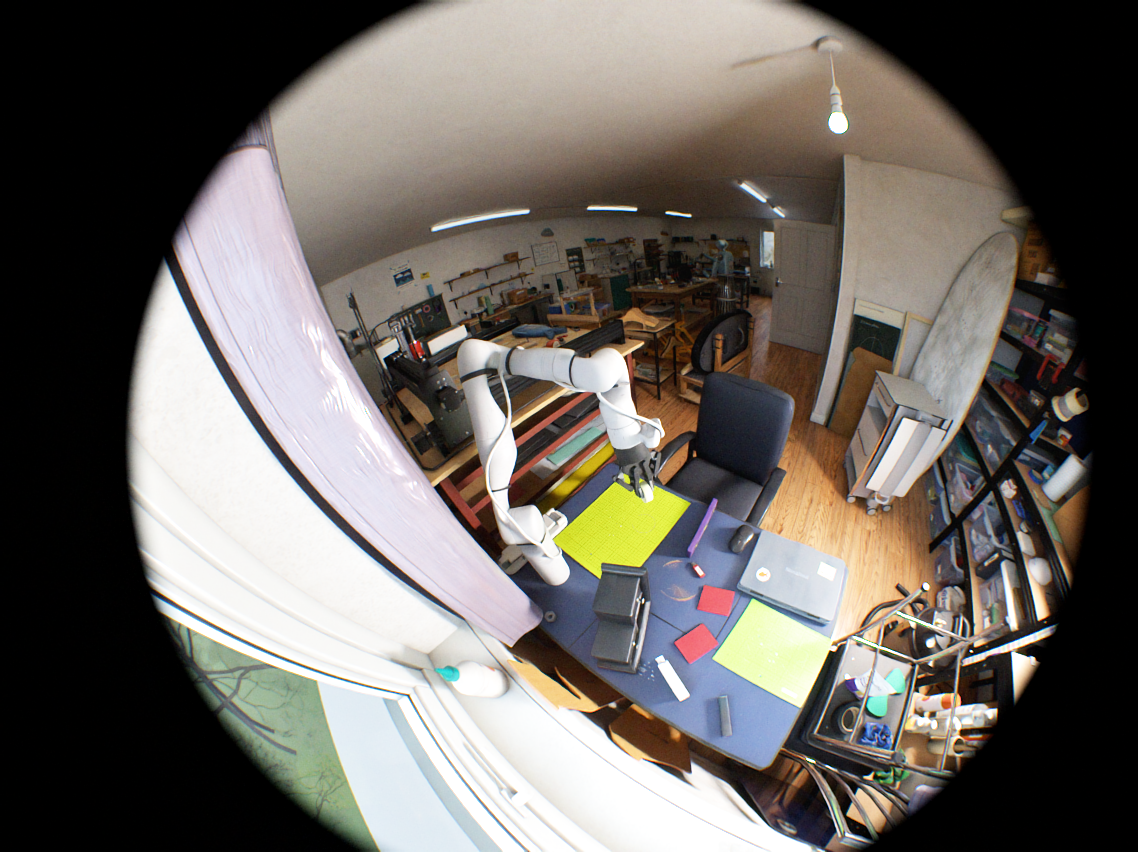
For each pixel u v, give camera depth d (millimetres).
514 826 137
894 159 579
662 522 935
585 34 243
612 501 1039
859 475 1406
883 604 920
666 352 2521
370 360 1728
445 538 383
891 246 1039
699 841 134
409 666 371
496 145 918
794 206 3037
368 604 342
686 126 930
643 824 178
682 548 848
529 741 329
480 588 463
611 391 580
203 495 103
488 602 492
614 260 6053
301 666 144
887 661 464
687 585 746
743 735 372
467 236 3374
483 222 3006
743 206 3883
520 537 616
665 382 3165
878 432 1224
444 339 1642
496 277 4120
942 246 734
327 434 220
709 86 506
